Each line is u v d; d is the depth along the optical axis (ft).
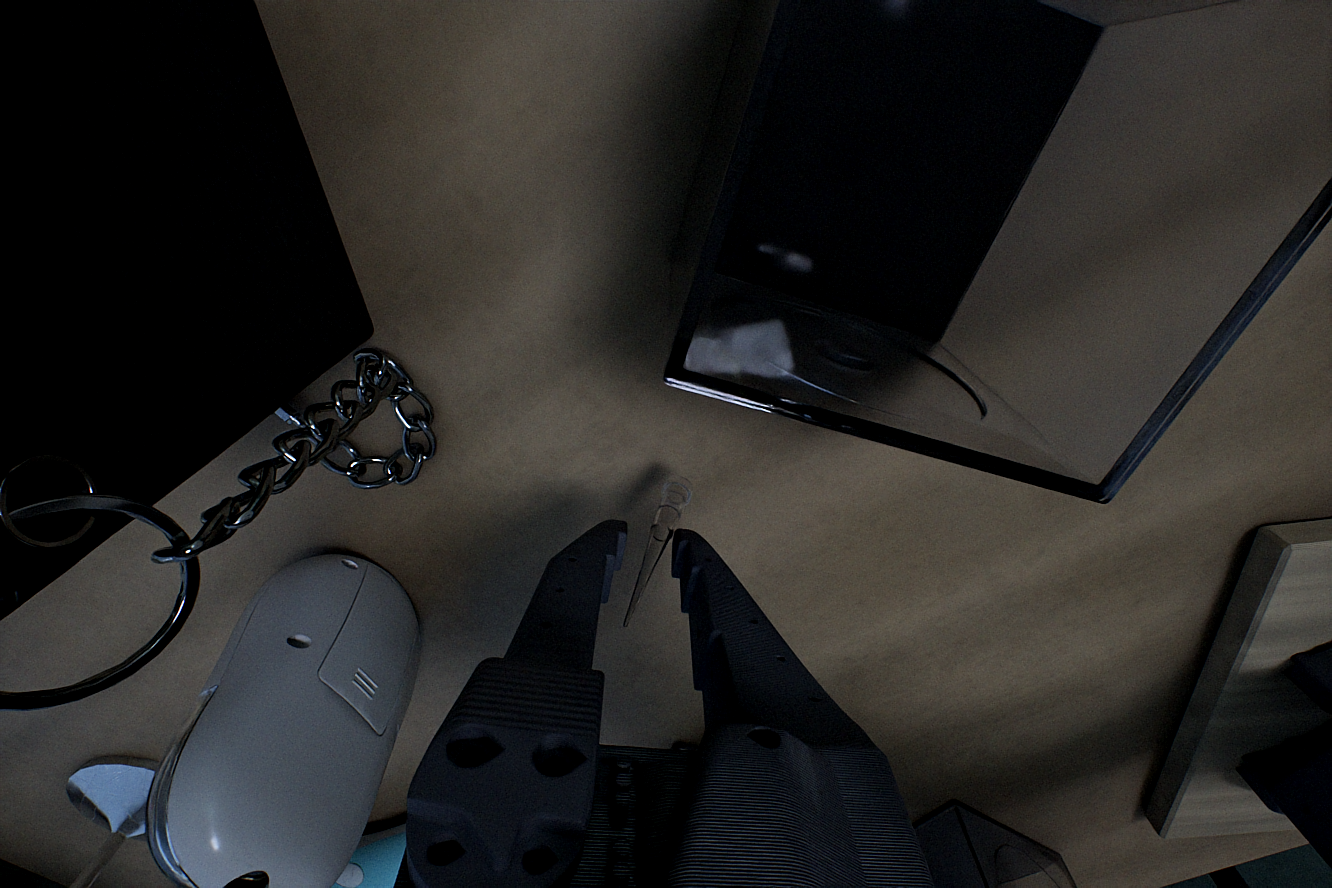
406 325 0.538
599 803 0.256
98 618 0.712
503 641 0.729
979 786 0.869
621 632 0.721
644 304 0.528
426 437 0.593
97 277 0.290
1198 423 0.583
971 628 0.717
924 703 0.782
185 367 0.334
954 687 0.767
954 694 0.774
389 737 0.556
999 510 0.634
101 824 0.877
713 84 0.447
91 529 0.274
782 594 0.692
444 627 0.718
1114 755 0.834
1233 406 0.575
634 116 0.458
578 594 0.385
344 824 0.472
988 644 0.730
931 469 0.610
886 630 0.719
